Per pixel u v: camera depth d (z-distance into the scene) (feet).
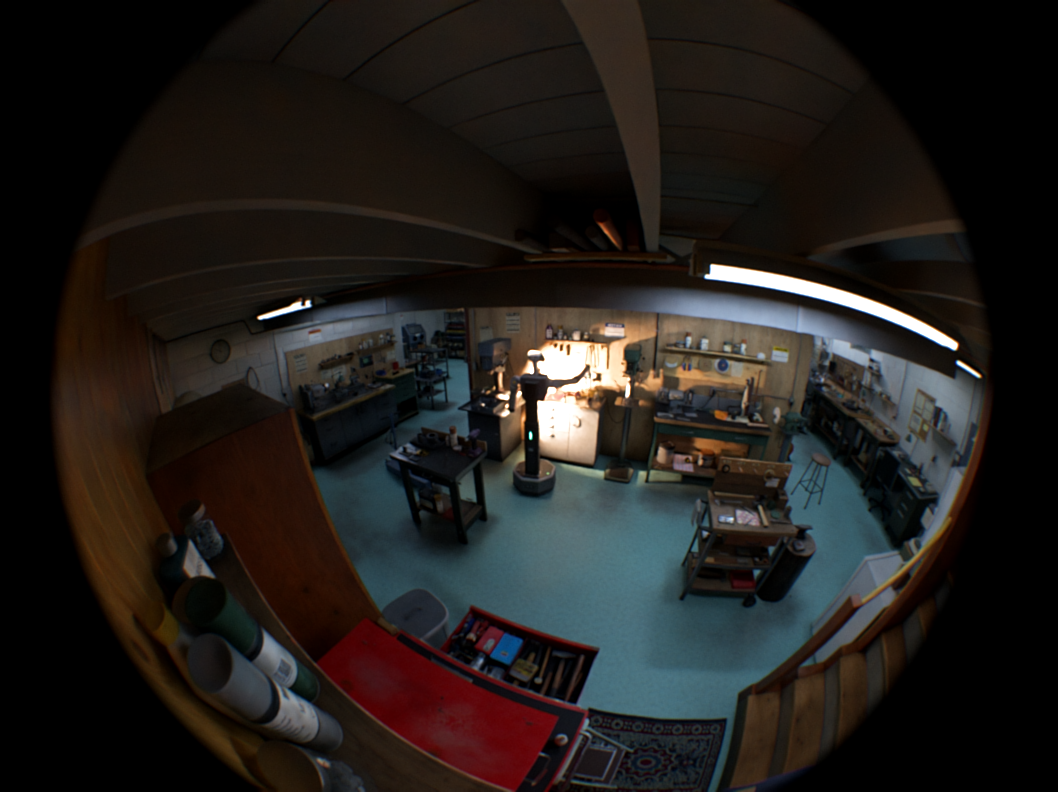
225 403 2.376
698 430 9.911
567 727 1.830
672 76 0.783
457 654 3.852
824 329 2.827
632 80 0.373
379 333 16.972
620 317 11.685
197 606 0.306
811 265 1.448
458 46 0.685
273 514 2.007
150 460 0.989
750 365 9.742
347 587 2.776
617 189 2.776
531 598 6.673
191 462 1.263
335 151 0.898
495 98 1.191
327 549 2.578
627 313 11.512
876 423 7.760
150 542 0.482
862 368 9.545
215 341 7.925
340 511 9.580
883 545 3.886
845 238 0.792
